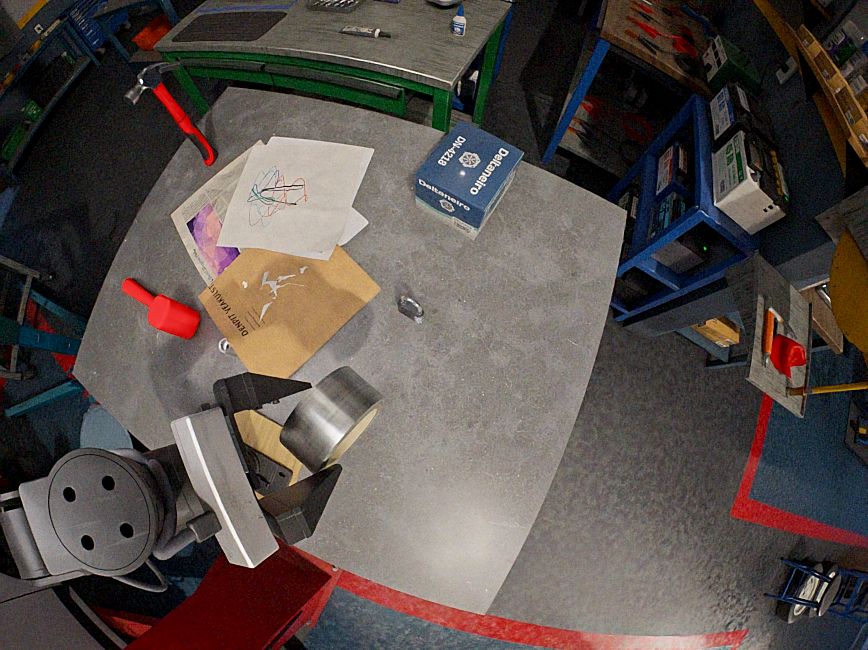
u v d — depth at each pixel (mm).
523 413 612
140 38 1682
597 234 690
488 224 688
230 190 700
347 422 286
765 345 575
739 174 589
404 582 540
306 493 237
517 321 647
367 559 549
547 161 1709
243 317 622
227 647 611
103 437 962
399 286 657
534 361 632
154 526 104
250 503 159
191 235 676
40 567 77
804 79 412
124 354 616
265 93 769
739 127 618
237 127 743
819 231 461
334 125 739
